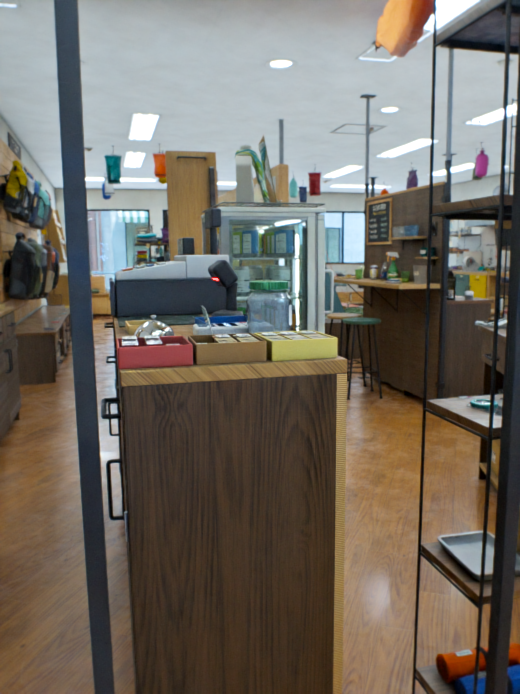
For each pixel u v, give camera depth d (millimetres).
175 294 1783
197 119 6060
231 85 4868
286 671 1065
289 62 4282
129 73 4510
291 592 1044
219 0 3236
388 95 5209
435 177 10709
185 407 949
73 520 2592
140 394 928
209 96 5195
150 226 12205
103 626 910
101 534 889
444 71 4526
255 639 1040
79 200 814
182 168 3663
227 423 970
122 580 2103
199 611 1006
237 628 1028
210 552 995
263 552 1019
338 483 1035
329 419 1013
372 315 5309
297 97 5258
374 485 2962
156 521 964
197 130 6587
